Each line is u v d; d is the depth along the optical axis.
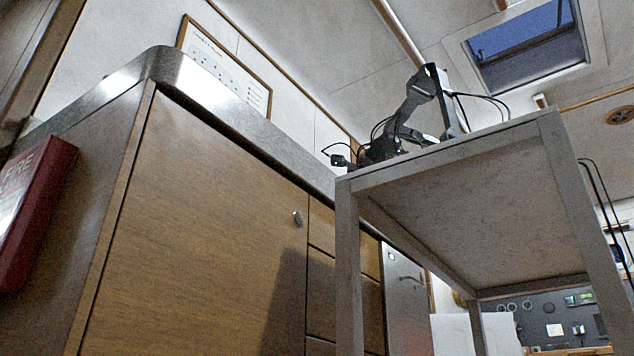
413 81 1.307
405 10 2.054
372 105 2.638
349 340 0.790
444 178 0.970
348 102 2.615
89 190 0.680
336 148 2.592
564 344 3.276
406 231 1.203
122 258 0.610
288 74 2.338
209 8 1.940
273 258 0.890
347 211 0.930
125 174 0.655
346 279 0.853
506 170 0.941
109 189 0.639
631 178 3.371
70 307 0.549
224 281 0.758
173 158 0.745
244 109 0.936
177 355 0.637
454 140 0.863
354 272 0.863
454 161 0.844
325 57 2.308
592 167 3.235
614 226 3.501
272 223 0.922
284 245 0.934
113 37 1.438
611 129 2.840
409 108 1.372
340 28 2.145
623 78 2.441
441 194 1.033
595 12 2.059
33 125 1.116
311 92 2.506
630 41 2.217
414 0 2.008
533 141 0.787
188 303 0.681
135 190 0.662
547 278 1.571
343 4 2.027
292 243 0.961
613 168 3.247
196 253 0.725
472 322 1.637
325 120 2.582
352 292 0.833
